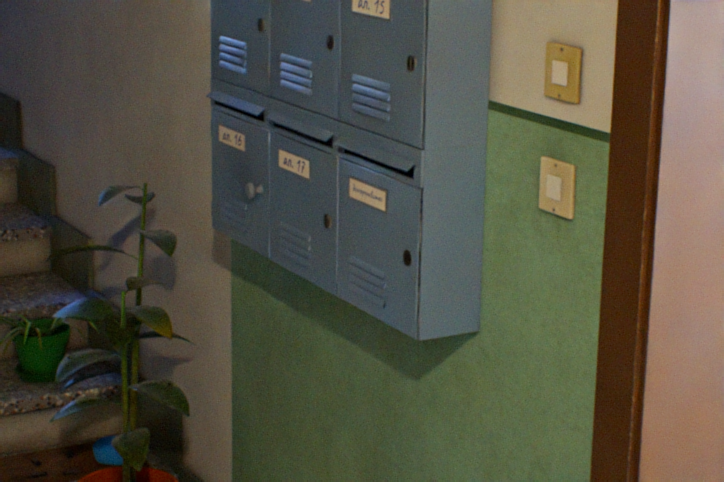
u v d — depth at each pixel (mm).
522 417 2430
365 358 2872
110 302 4097
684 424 2205
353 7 2512
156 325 3219
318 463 3097
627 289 2140
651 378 2154
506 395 2463
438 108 2373
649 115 2059
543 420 2379
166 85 3595
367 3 2470
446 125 2388
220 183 3071
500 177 2411
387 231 2496
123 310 3320
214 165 3088
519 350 2417
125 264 3976
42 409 3913
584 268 2244
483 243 2475
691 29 2045
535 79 2301
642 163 2082
